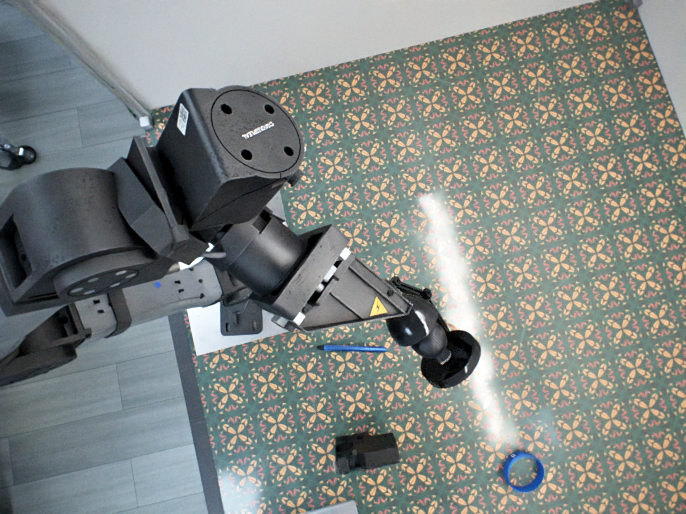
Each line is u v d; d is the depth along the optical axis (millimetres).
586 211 747
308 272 265
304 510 681
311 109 770
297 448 693
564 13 797
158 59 640
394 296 326
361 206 747
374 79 778
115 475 1458
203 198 211
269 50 689
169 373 1504
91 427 1479
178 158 221
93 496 1449
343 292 308
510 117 769
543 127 767
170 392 1495
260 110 223
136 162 227
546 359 713
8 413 1484
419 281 730
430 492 685
